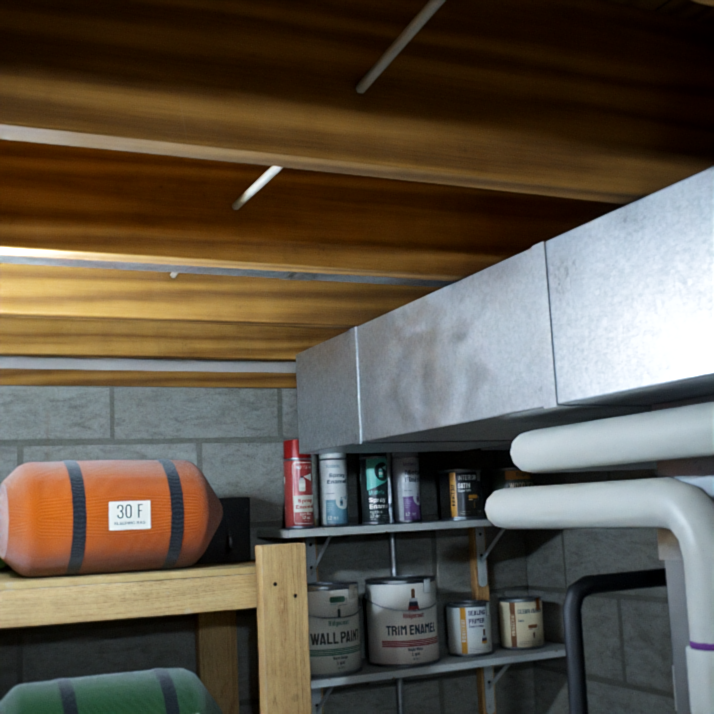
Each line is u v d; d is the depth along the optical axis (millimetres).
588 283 1202
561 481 2496
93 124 868
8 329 1980
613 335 1157
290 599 1826
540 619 2398
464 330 1473
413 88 1014
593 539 2371
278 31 960
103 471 1801
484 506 2604
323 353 1982
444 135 1021
